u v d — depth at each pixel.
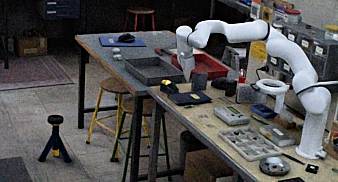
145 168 3.788
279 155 2.370
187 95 2.925
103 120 4.480
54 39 6.249
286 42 2.273
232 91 3.005
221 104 2.889
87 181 3.555
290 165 2.299
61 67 5.616
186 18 6.533
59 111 4.573
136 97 3.143
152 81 3.154
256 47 3.167
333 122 2.423
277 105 2.820
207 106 2.847
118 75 3.299
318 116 2.326
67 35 6.197
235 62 3.901
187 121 2.645
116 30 6.565
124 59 3.408
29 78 5.233
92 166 3.748
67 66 5.670
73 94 4.956
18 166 3.642
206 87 3.115
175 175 3.732
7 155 3.778
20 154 3.810
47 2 5.360
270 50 2.296
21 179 3.489
